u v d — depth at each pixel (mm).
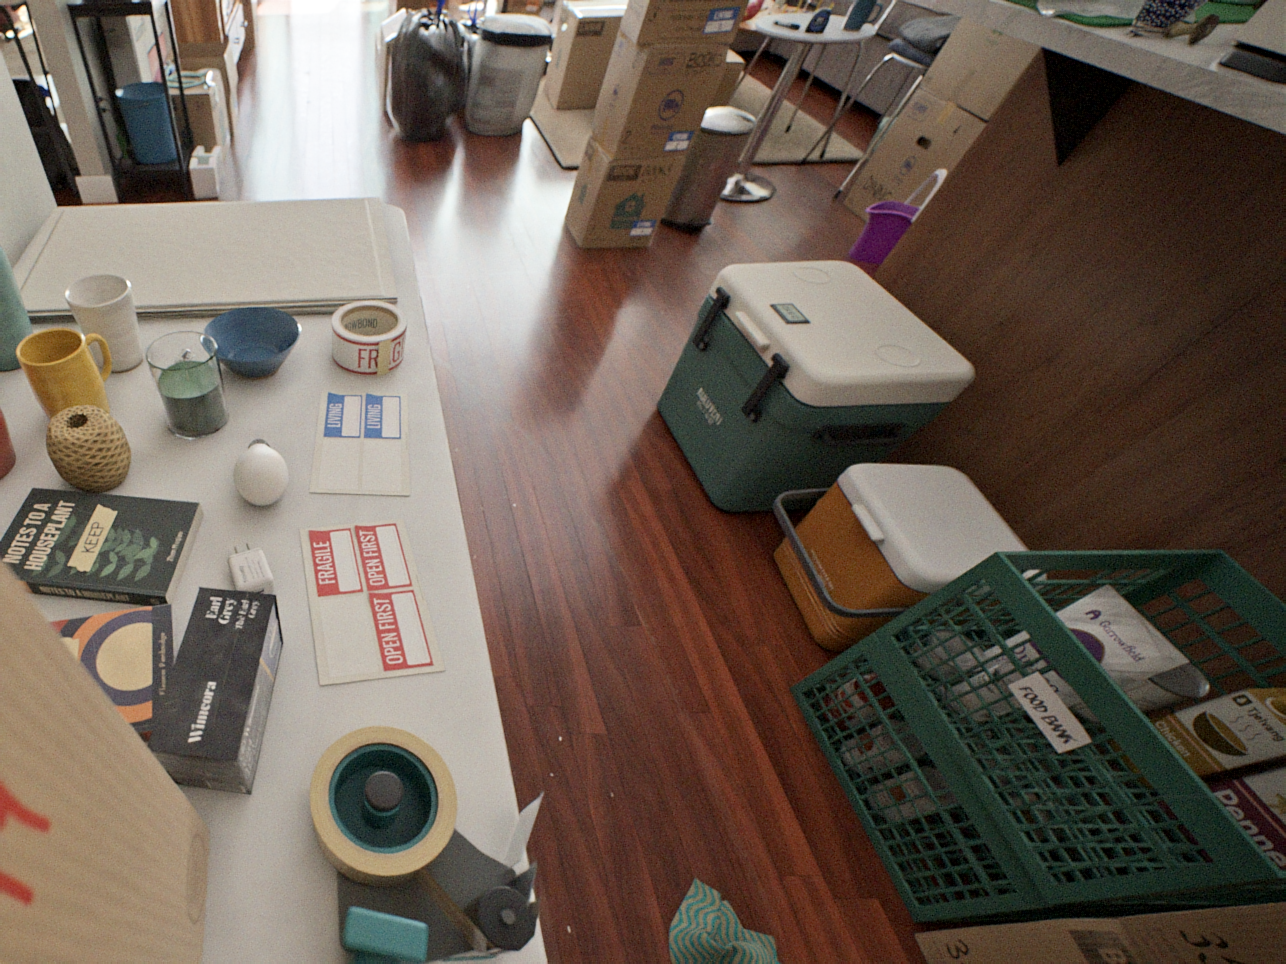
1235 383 966
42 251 916
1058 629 803
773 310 1378
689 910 1028
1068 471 1186
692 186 2453
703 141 2341
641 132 2160
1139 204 1078
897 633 1039
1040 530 1234
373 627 513
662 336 2093
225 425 683
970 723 965
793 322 1339
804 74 3854
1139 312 1080
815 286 1437
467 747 448
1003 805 874
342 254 887
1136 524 1087
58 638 187
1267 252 932
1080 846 848
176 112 2906
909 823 1100
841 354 1268
